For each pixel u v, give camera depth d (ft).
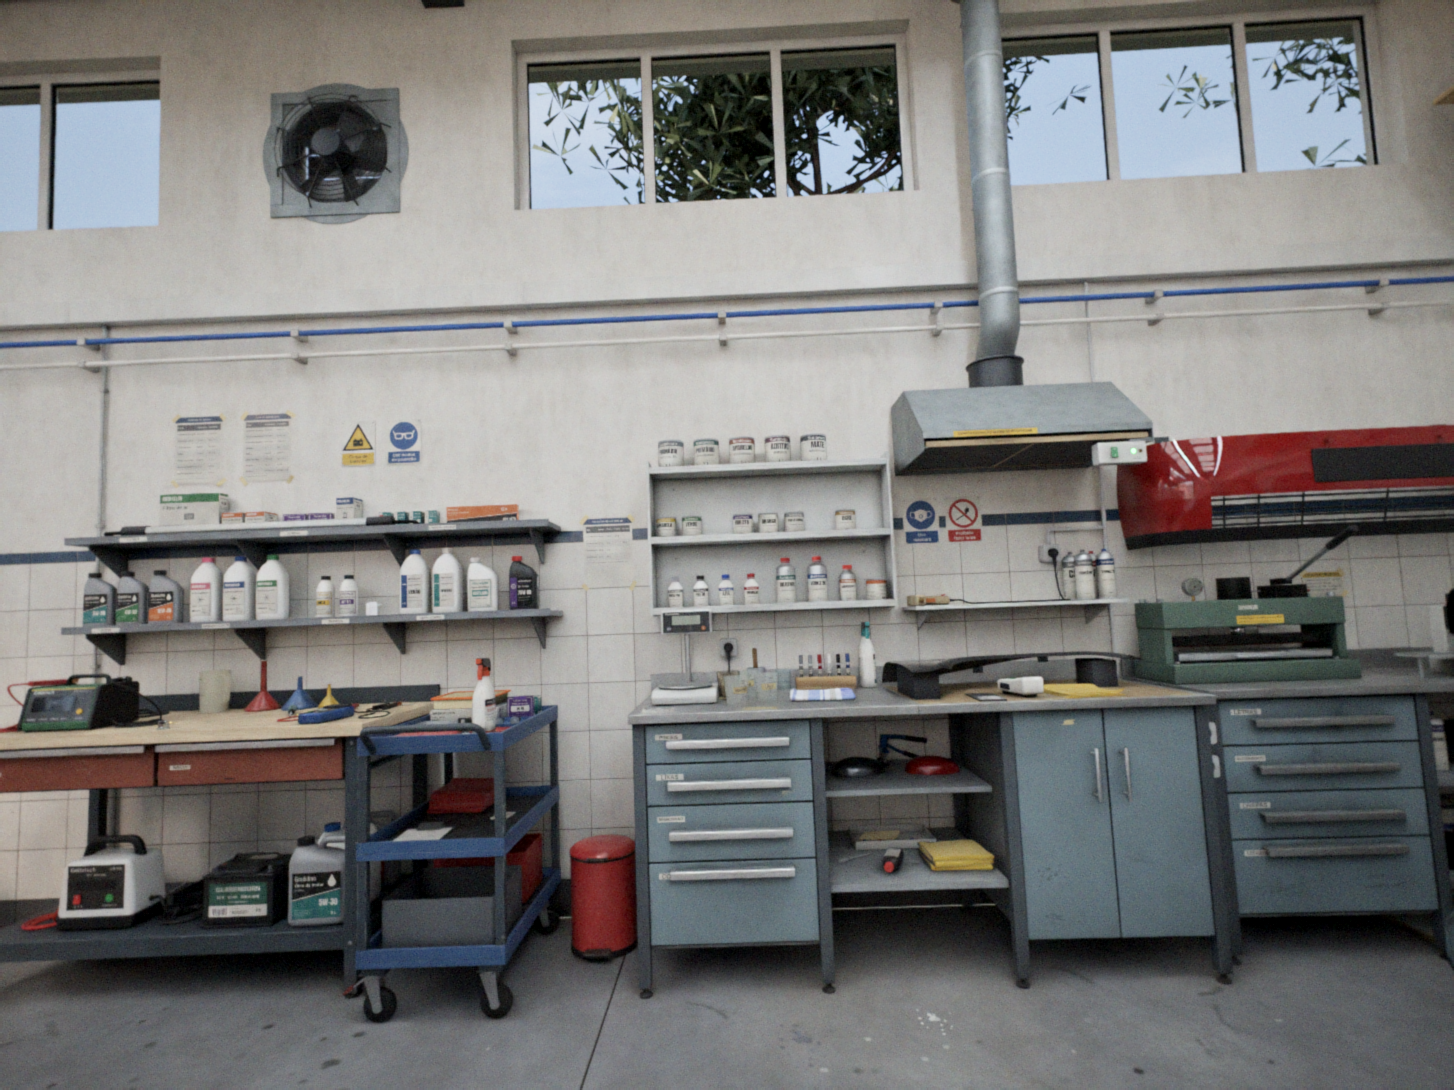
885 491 10.095
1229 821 8.215
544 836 10.128
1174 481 9.266
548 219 10.842
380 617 9.709
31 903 10.206
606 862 8.820
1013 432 8.775
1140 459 8.715
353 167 11.188
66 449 10.716
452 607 9.870
